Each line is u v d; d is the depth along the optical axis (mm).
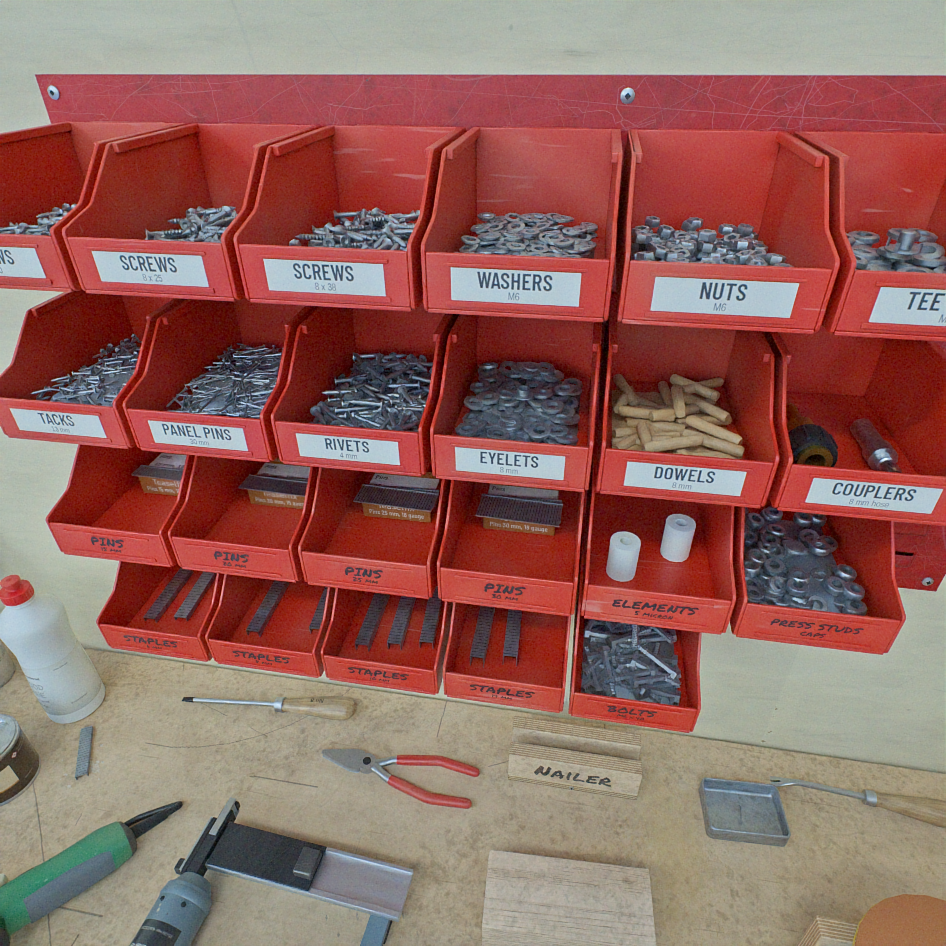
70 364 526
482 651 578
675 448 424
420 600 647
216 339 541
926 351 420
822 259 331
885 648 442
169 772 773
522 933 594
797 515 535
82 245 377
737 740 806
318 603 634
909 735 749
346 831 714
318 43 463
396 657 591
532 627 617
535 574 511
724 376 522
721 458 383
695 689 527
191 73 488
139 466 622
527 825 719
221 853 667
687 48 428
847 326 329
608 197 463
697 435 424
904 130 419
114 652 936
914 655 681
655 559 524
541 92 442
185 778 767
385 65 463
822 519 534
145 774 771
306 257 356
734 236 407
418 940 627
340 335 527
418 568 476
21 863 688
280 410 432
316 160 451
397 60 460
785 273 319
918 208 434
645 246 436
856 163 426
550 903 613
